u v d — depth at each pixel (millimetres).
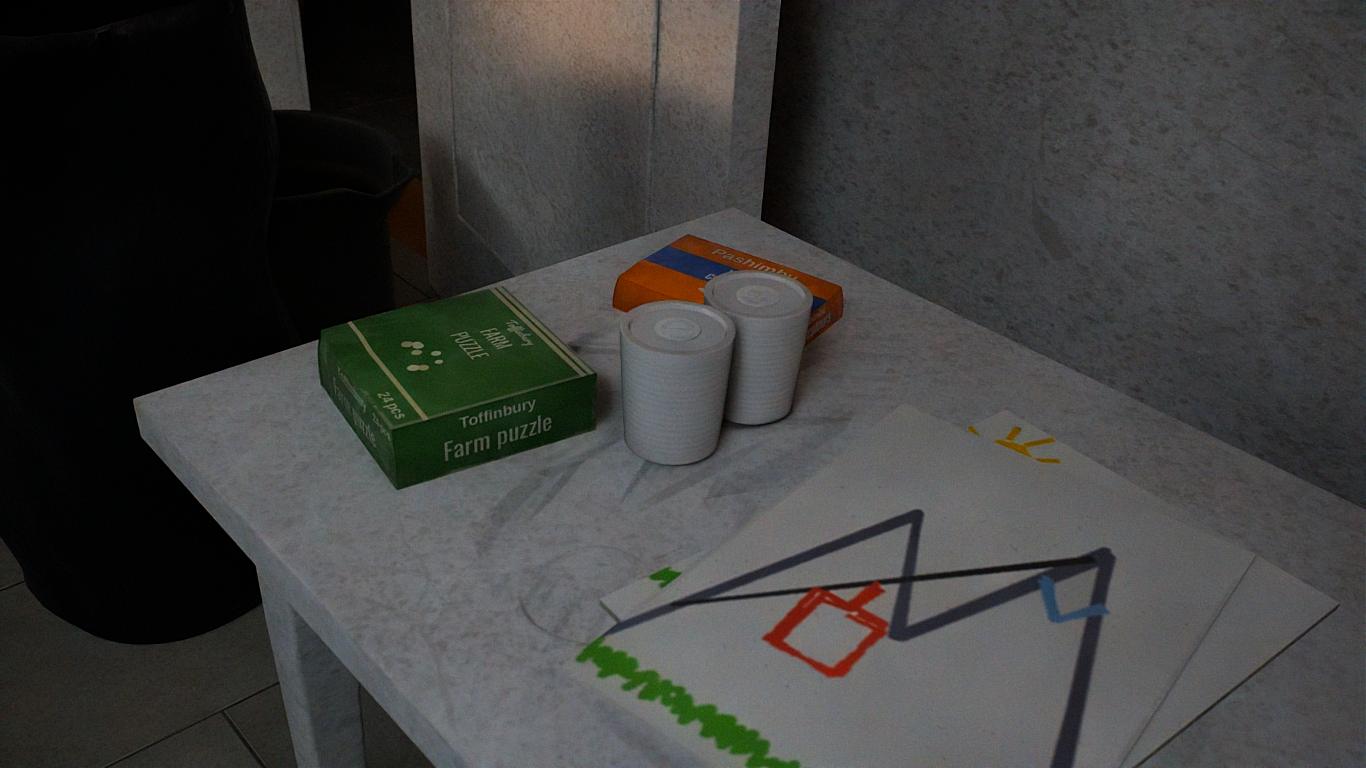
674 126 1097
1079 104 1023
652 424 647
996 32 1060
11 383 1034
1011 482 667
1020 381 770
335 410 696
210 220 1039
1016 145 1082
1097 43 993
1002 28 1054
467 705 512
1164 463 700
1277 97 901
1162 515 649
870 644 551
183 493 1122
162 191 1007
